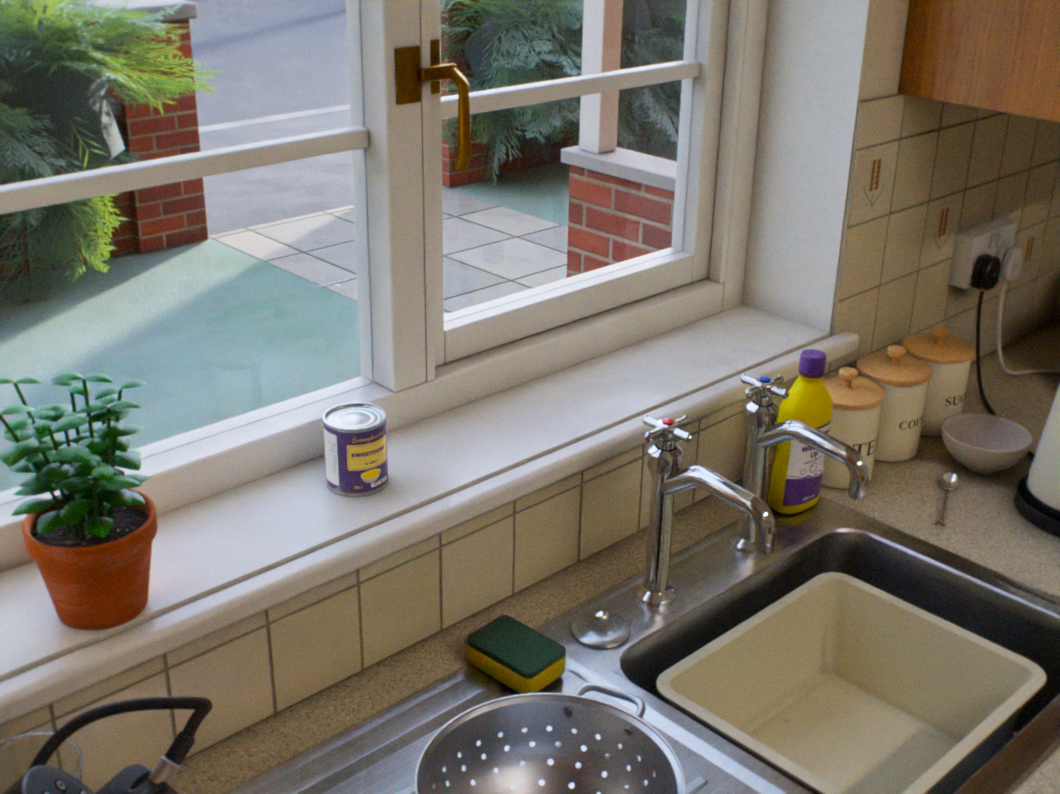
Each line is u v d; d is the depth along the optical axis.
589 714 1.134
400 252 1.421
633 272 1.763
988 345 2.212
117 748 1.151
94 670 1.079
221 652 1.202
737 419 1.711
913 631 1.529
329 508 1.323
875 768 1.466
